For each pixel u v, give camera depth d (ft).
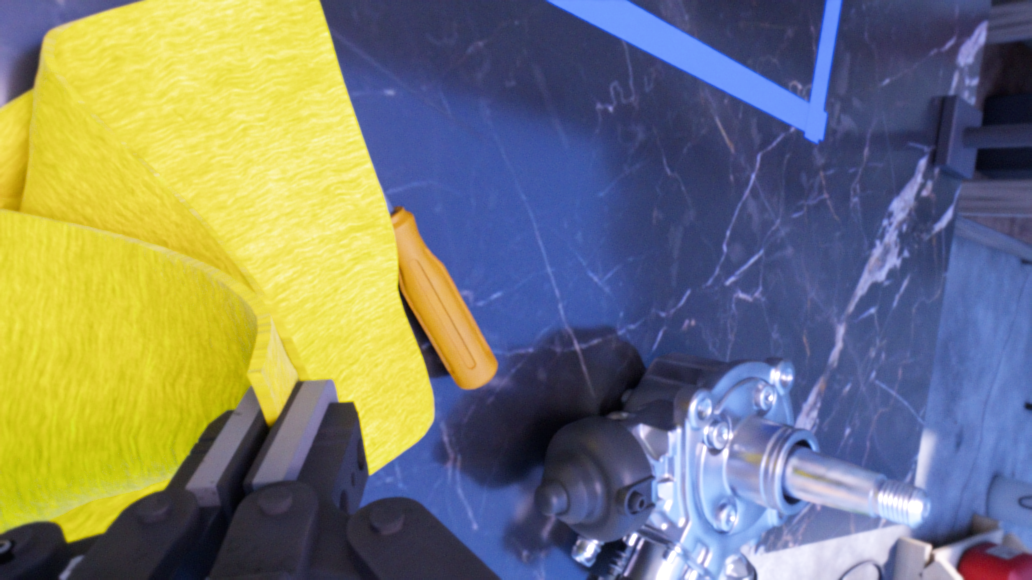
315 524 0.377
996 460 10.299
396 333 1.012
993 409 10.012
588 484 1.060
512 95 1.113
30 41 0.724
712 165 1.451
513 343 1.164
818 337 1.792
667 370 1.306
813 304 1.761
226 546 0.355
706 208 1.453
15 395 0.593
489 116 1.090
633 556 1.225
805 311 1.740
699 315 1.473
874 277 1.953
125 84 0.740
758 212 1.572
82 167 0.638
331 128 0.882
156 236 0.645
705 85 1.412
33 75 0.728
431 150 1.031
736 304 1.553
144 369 0.573
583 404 1.282
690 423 1.123
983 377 9.640
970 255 8.927
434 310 0.988
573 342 1.251
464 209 1.077
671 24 1.331
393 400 0.983
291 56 0.841
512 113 1.117
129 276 0.564
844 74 1.746
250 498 0.388
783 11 1.556
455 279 1.079
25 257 0.588
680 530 1.155
